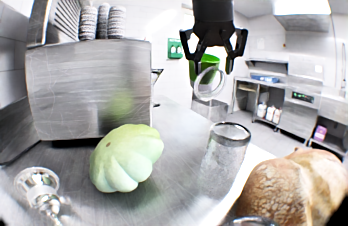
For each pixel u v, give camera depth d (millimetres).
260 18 2276
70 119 230
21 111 236
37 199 52
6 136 137
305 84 1180
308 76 1113
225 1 148
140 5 1615
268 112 1950
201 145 275
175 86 2132
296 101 1353
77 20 393
